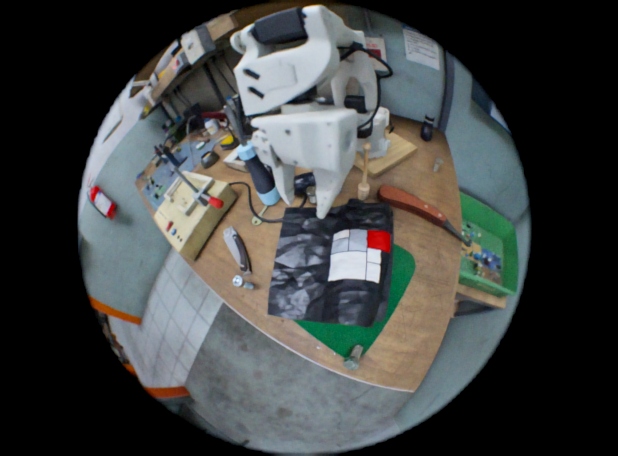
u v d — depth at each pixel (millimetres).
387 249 198
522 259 171
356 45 75
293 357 832
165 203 346
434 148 304
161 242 1393
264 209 307
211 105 704
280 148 95
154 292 1284
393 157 290
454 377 272
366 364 152
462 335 455
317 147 86
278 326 202
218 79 514
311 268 230
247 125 393
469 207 396
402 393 517
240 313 221
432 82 231
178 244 254
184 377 761
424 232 219
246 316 217
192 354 897
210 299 1136
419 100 316
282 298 212
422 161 290
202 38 121
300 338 189
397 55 220
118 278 858
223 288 247
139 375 612
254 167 239
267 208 310
